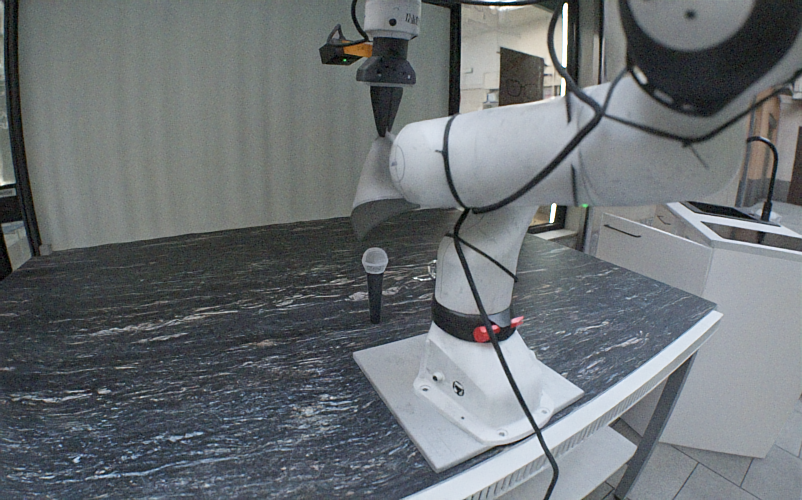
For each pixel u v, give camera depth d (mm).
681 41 136
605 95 248
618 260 1439
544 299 846
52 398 434
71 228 1132
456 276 466
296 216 1544
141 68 1105
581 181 281
